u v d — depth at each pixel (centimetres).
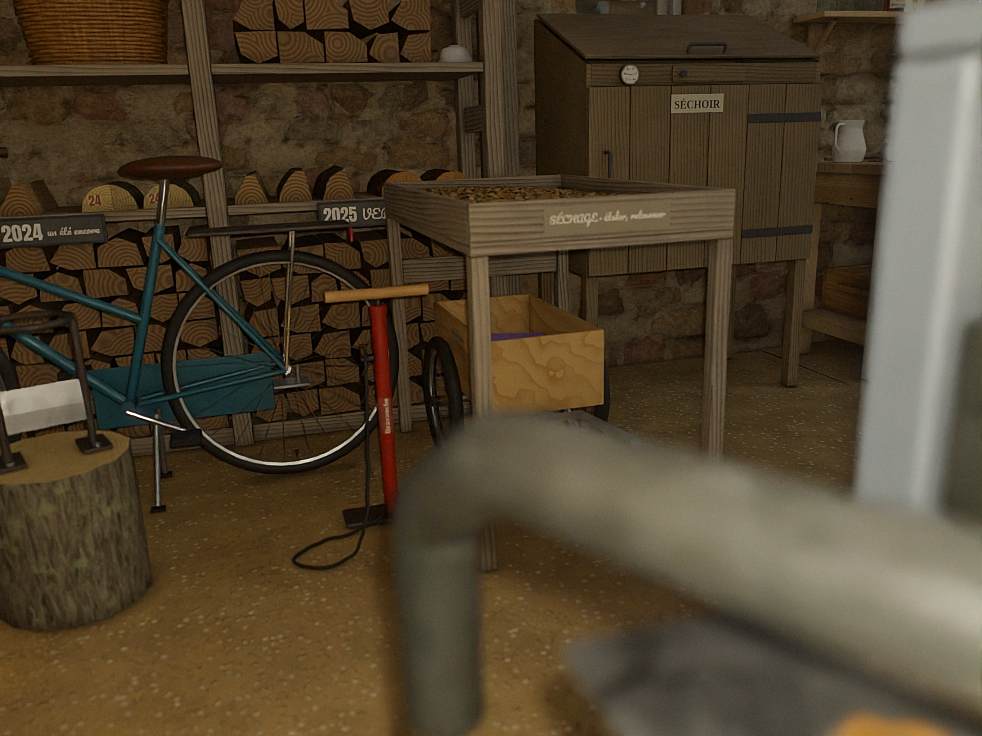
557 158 299.0
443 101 311.9
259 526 219.0
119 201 252.4
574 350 228.9
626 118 272.8
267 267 269.2
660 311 363.2
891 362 53.4
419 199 214.8
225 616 178.1
